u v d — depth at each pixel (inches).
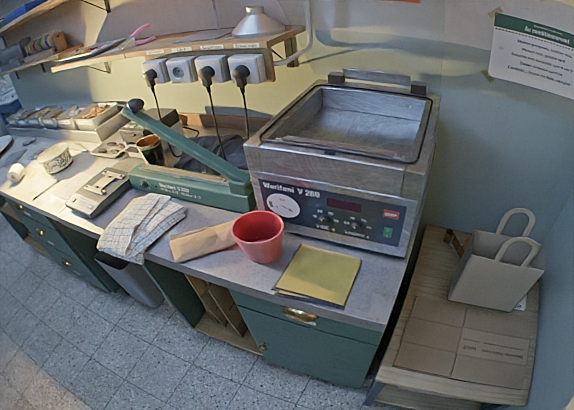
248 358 57.49
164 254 32.52
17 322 63.72
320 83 35.32
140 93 52.37
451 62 31.12
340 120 33.81
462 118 35.61
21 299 69.19
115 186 39.86
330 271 29.12
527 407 26.79
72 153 51.90
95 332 62.38
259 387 53.01
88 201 38.27
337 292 27.31
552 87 27.17
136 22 40.99
